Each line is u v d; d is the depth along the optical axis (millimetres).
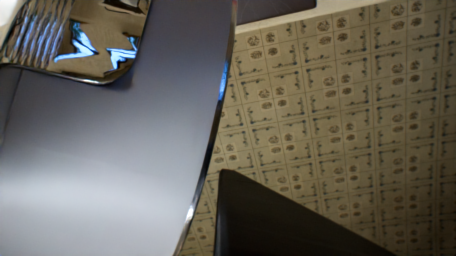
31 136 81
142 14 89
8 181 83
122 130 83
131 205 85
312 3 237
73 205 85
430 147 1587
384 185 1694
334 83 1435
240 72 1411
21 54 81
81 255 93
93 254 92
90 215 86
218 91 87
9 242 91
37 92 81
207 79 87
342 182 1686
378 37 1342
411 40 1348
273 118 1515
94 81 82
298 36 1339
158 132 84
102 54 83
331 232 67
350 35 1338
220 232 63
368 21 1312
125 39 85
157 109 84
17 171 82
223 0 99
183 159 84
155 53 87
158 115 84
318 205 1757
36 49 81
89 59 83
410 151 1598
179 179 85
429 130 1544
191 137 85
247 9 238
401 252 1911
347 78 1424
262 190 91
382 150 1596
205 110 86
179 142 84
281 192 1717
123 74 83
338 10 268
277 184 1693
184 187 85
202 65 88
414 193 1717
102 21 86
